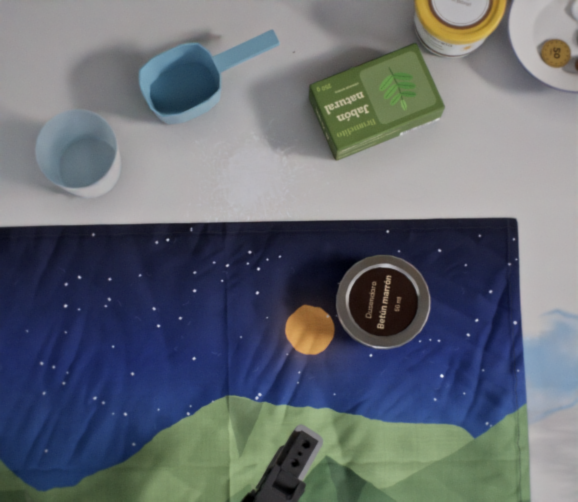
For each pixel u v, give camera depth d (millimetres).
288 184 914
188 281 899
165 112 919
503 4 885
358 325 871
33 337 892
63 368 888
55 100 924
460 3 886
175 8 938
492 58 932
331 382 887
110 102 924
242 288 898
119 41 933
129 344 891
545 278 903
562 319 897
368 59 932
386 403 885
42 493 872
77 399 884
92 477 873
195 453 877
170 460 876
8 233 905
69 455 876
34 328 893
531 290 901
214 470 874
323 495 873
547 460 879
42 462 875
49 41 932
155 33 934
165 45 932
